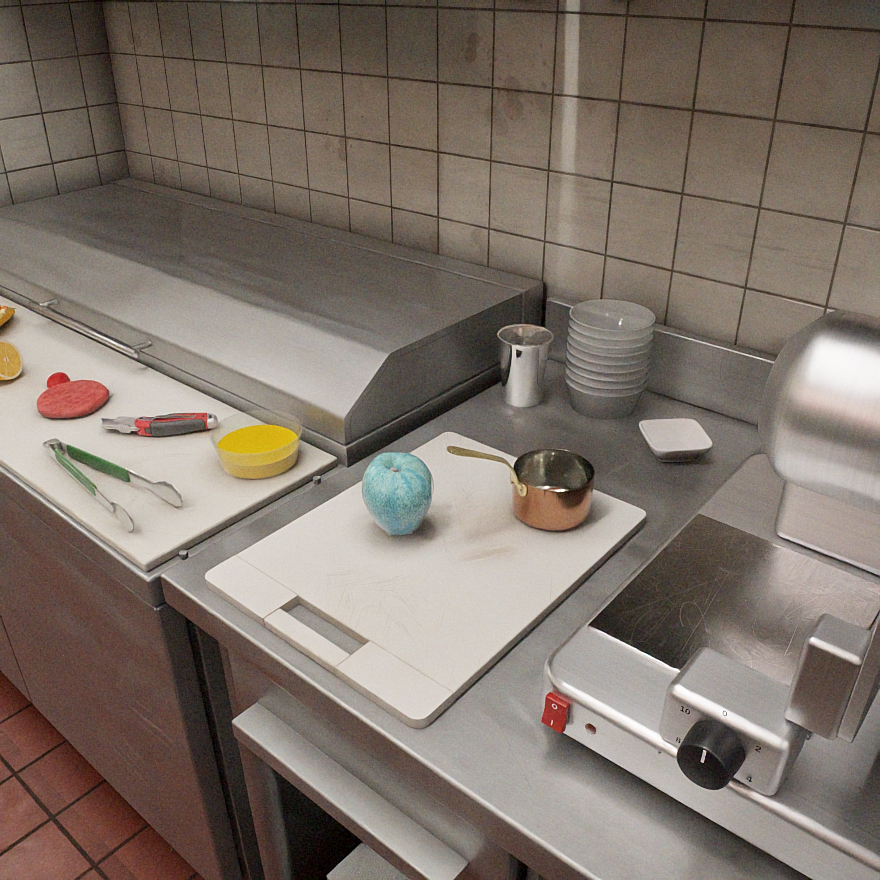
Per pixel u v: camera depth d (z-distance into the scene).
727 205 1.085
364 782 0.772
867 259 0.998
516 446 1.107
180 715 1.005
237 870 1.196
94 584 1.022
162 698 1.022
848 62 0.927
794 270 1.061
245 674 0.852
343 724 0.736
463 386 1.233
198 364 1.237
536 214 1.284
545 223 1.280
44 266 1.527
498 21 1.195
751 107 1.017
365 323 1.173
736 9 0.982
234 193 1.749
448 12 1.243
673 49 1.050
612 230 1.210
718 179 1.079
